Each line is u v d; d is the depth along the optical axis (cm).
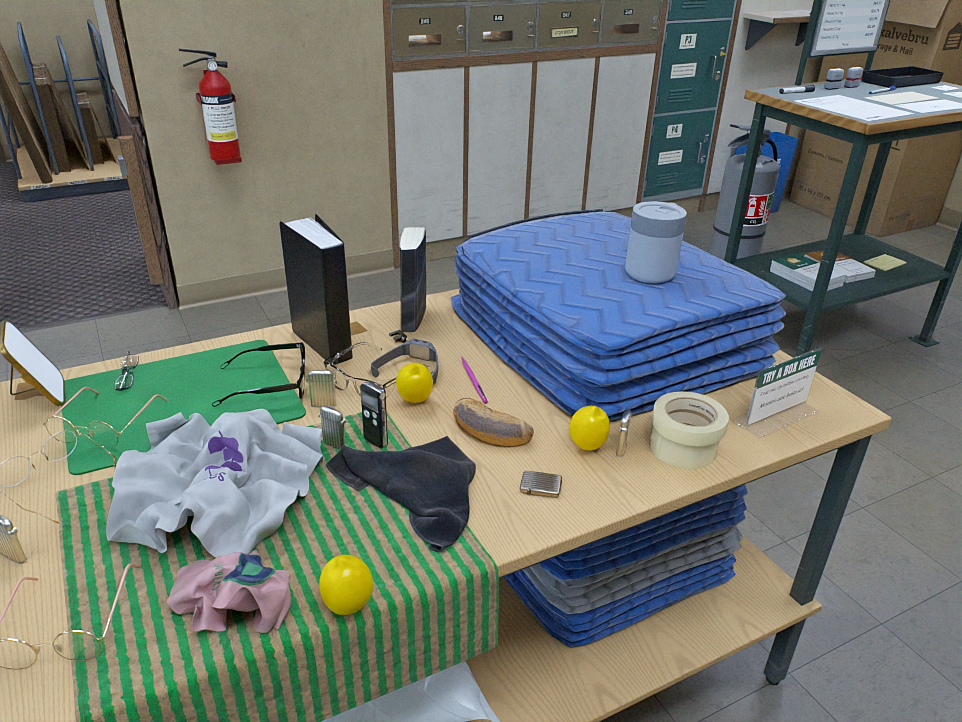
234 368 137.9
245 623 90.1
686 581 151.6
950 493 225.2
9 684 83.0
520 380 137.5
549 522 106.5
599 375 120.4
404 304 148.2
